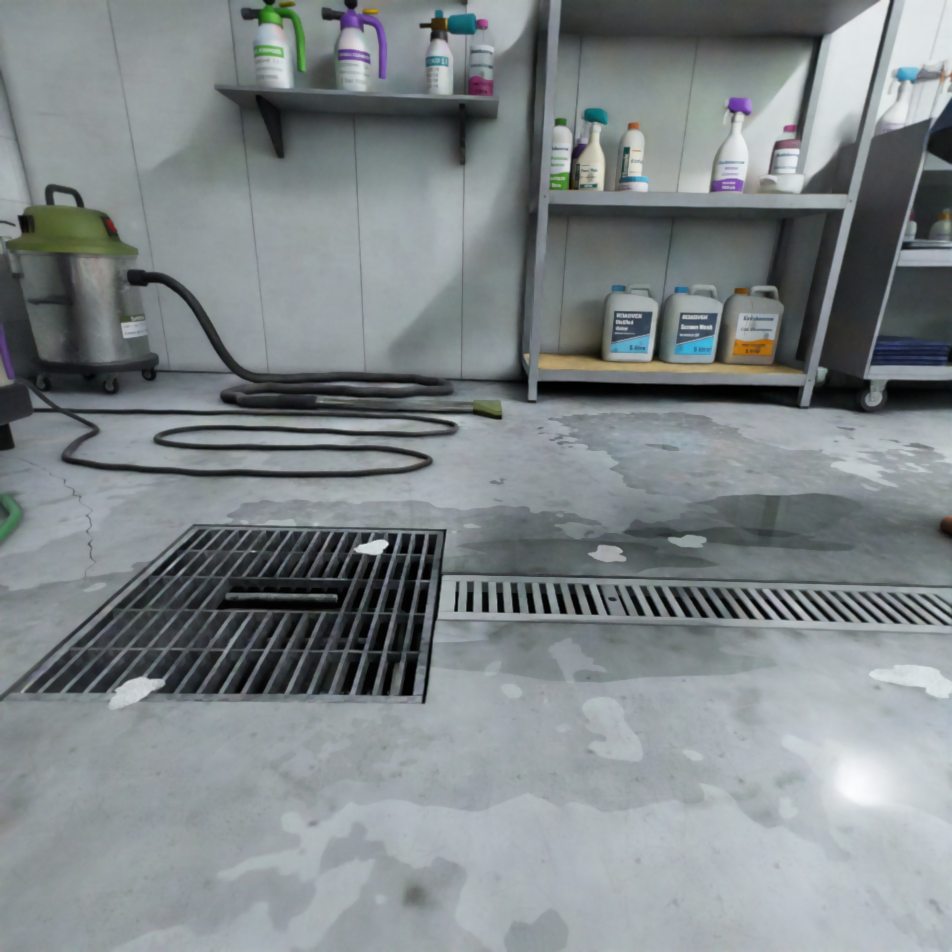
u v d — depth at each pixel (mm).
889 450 1618
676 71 2097
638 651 739
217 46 2071
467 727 610
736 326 2182
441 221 2252
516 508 1164
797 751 596
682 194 1859
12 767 556
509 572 920
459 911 441
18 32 2063
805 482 1355
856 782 563
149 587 859
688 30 2012
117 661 704
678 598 913
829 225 2191
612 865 477
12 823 504
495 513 1138
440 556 969
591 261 2301
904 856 496
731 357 2219
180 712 623
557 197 1860
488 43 2067
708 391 2352
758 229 2266
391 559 955
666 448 1585
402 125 2147
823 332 1999
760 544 1040
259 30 1927
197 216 2247
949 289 2344
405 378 2338
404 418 1808
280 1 2029
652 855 486
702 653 740
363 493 1219
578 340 2401
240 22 2048
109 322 1964
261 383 2094
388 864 472
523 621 795
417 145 2168
